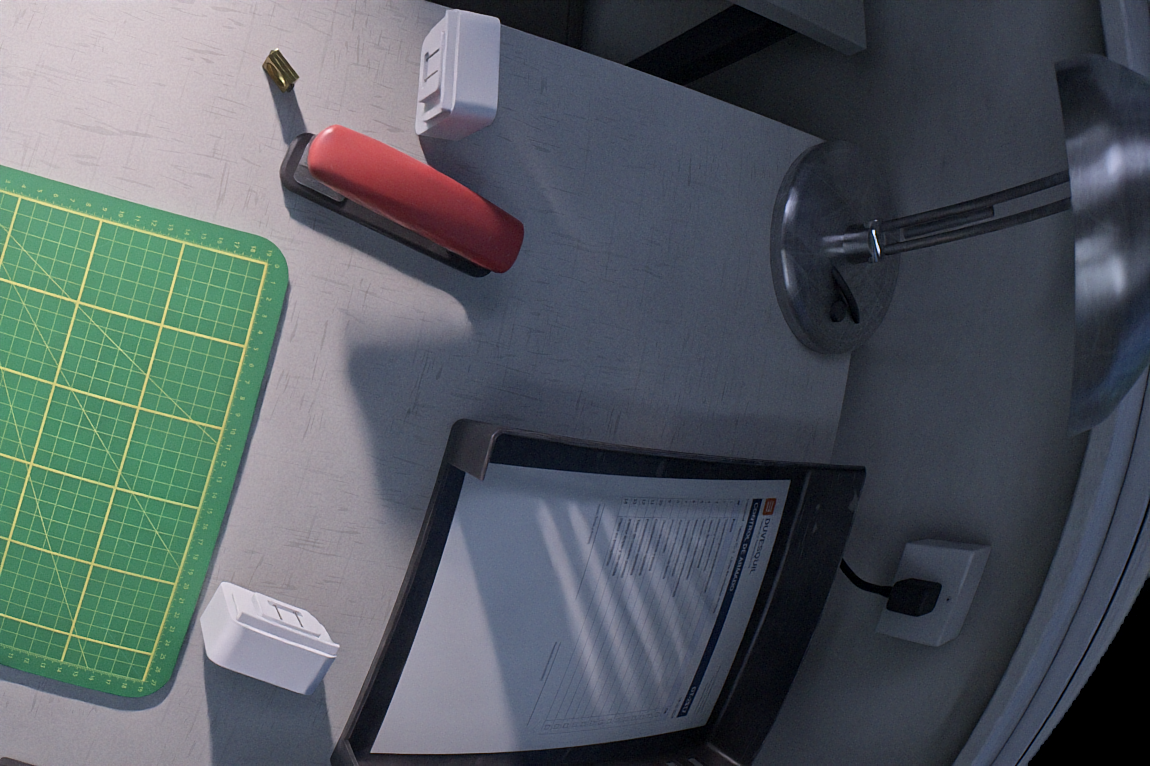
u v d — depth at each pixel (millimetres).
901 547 301
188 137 460
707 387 405
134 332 425
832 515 330
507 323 425
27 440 406
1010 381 260
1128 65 174
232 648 317
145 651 367
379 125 462
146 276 434
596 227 441
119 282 433
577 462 393
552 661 351
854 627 302
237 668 313
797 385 400
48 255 437
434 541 383
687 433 397
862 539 351
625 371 412
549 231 441
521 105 465
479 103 399
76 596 378
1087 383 73
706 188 446
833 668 296
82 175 454
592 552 373
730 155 452
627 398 407
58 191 448
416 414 410
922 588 226
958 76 408
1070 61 116
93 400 413
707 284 426
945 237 318
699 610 351
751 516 369
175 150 458
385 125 462
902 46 493
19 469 401
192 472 401
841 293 399
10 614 374
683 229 438
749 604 347
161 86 469
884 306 395
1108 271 74
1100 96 93
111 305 429
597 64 472
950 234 314
